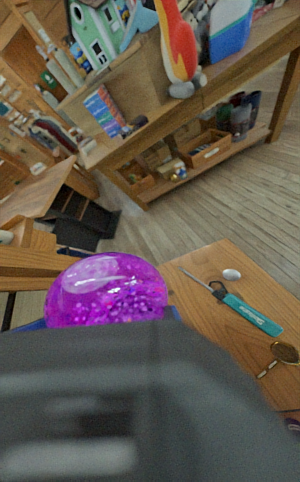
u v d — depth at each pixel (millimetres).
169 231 1426
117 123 948
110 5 675
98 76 814
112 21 697
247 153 1428
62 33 2617
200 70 865
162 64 816
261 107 1632
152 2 691
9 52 4565
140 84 818
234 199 1265
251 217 1129
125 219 1821
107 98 870
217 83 834
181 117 938
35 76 5120
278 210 1064
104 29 677
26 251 298
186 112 921
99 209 1790
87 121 1176
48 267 302
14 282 270
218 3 689
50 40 932
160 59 794
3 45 2543
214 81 780
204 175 1554
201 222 1310
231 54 792
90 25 673
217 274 375
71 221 1478
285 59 1829
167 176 1506
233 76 827
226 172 1439
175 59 669
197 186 1528
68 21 670
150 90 832
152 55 745
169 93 876
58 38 2649
